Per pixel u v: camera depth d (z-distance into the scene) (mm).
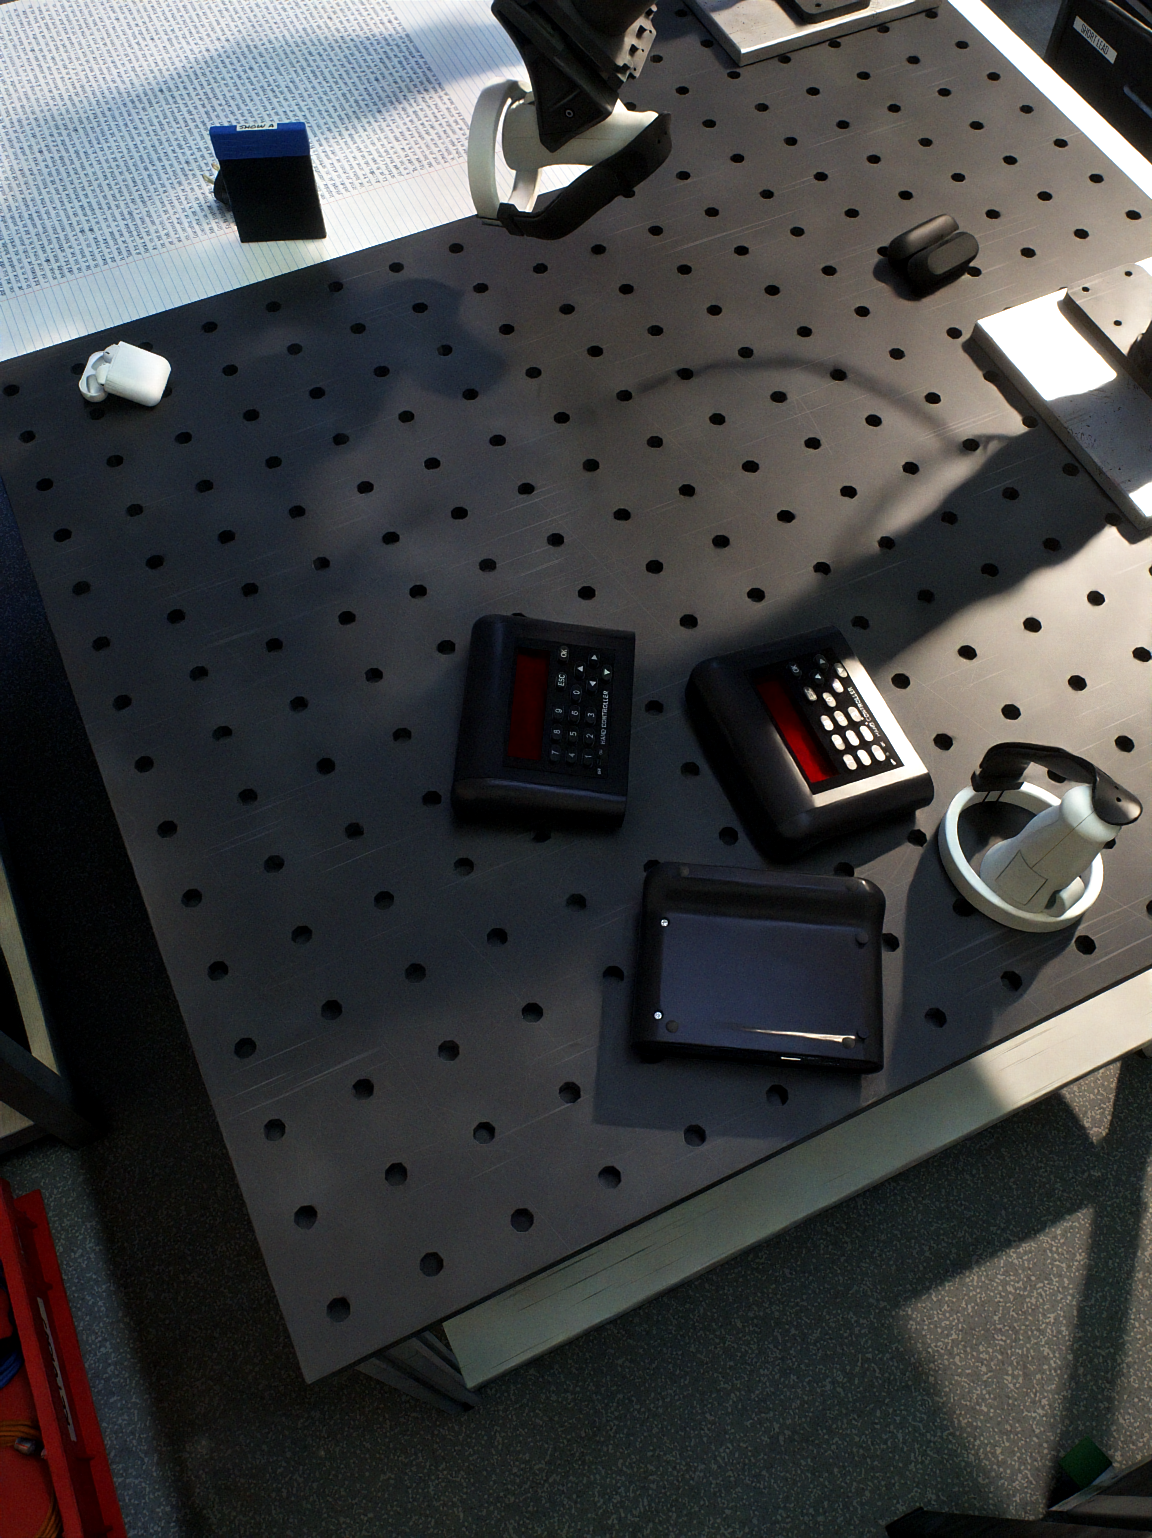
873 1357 1396
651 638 874
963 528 918
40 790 1728
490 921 777
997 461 947
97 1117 1497
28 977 1478
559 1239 690
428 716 845
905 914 778
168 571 902
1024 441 956
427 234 1066
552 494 934
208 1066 735
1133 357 961
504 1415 1370
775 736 789
